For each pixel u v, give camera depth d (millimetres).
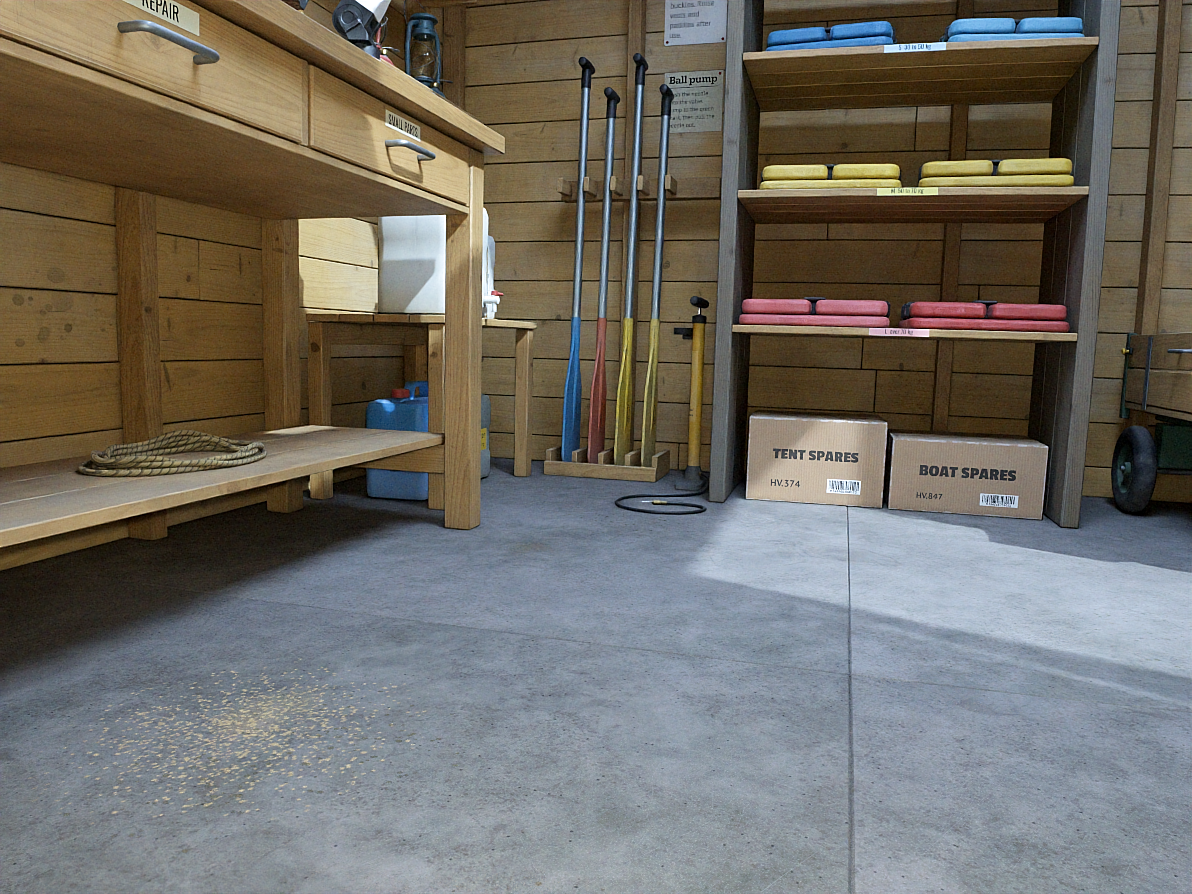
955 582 1603
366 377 2664
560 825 759
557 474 2787
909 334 2184
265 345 2038
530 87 2974
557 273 3027
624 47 2867
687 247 2889
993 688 1093
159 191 1606
